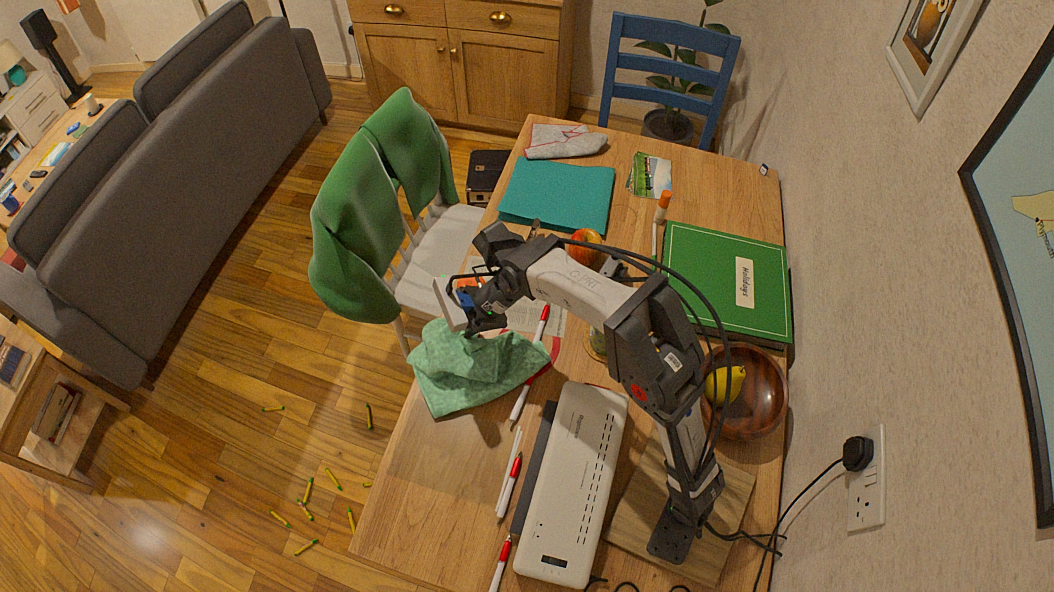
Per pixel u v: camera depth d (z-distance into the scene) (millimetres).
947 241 497
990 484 329
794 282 1044
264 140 1959
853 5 850
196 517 1394
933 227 533
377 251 1199
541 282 651
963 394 413
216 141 1675
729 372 581
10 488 1334
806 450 781
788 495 794
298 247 2038
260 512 1427
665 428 605
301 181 2264
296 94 2084
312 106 2240
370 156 1116
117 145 1352
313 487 1487
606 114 1602
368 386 1694
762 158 1503
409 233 1410
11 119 2289
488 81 2118
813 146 1052
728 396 585
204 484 1463
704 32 1297
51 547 1237
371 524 777
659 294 544
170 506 1405
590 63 2304
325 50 2635
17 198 1745
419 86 2241
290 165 2333
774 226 1141
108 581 1214
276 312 1858
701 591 708
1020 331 330
